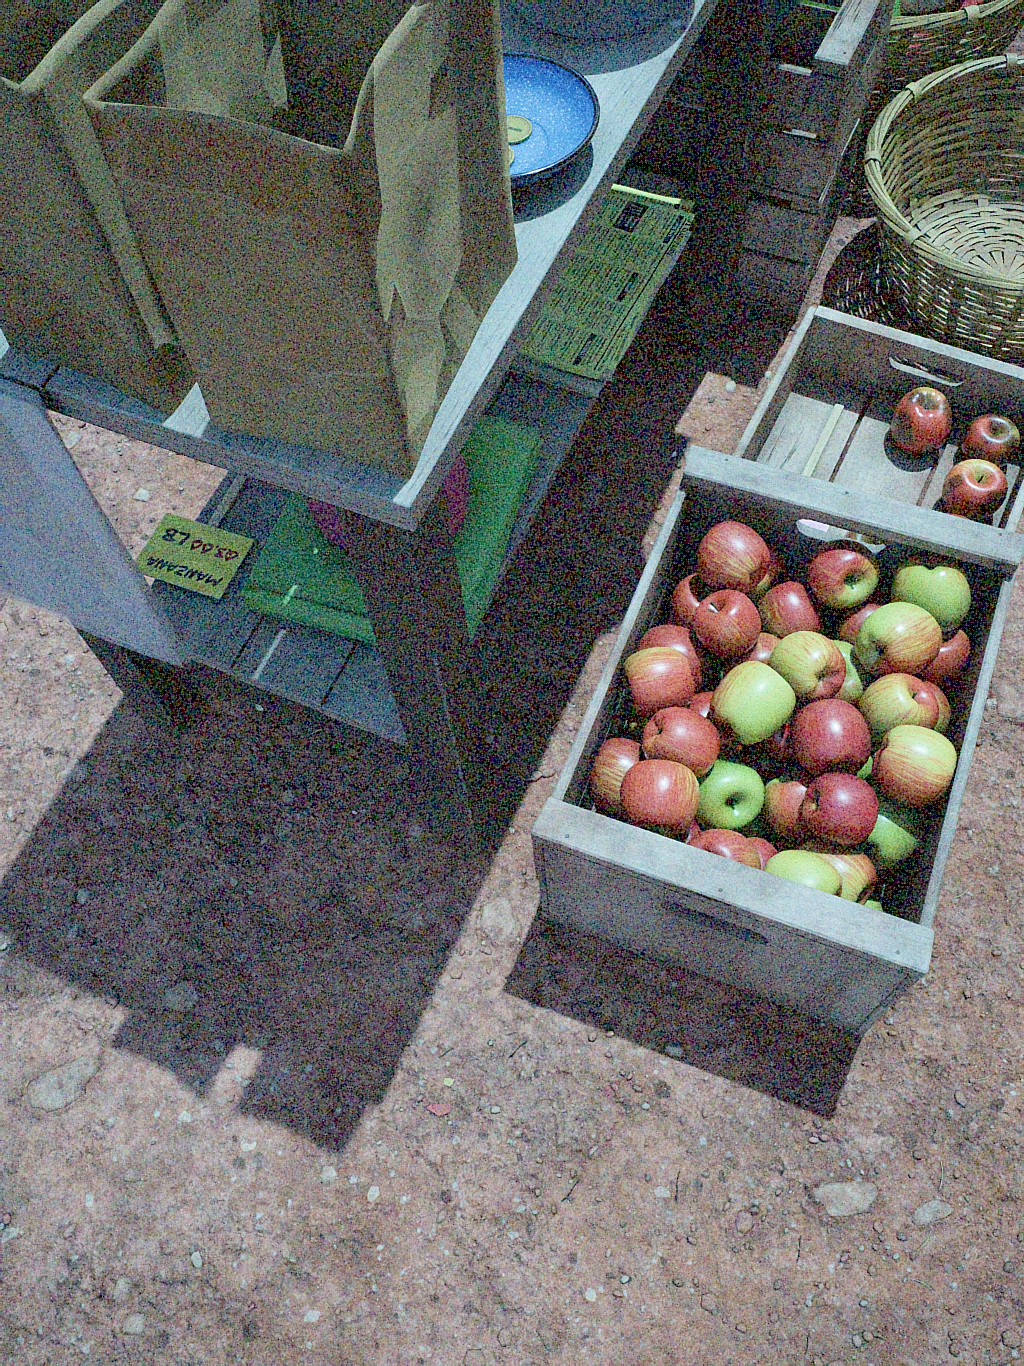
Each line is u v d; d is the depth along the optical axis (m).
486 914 1.299
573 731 1.409
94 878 1.348
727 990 1.248
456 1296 1.127
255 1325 1.122
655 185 1.501
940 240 1.751
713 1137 1.184
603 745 1.207
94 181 0.595
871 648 1.206
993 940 1.264
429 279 0.655
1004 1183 1.152
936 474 1.545
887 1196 1.150
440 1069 1.228
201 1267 1.148
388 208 0.575
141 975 1.293
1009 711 1.384
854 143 1.670
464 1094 1.215
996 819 1.329
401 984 1.272
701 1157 1.174
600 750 1.203
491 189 0.699
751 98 1.324
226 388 0.680
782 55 1.646
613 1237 1.144
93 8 0.555
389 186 0.572
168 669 1.283
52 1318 1.135
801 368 1.629
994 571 1.237
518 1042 1.236
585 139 0.779
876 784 1.144
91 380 0.739
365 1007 1.262
